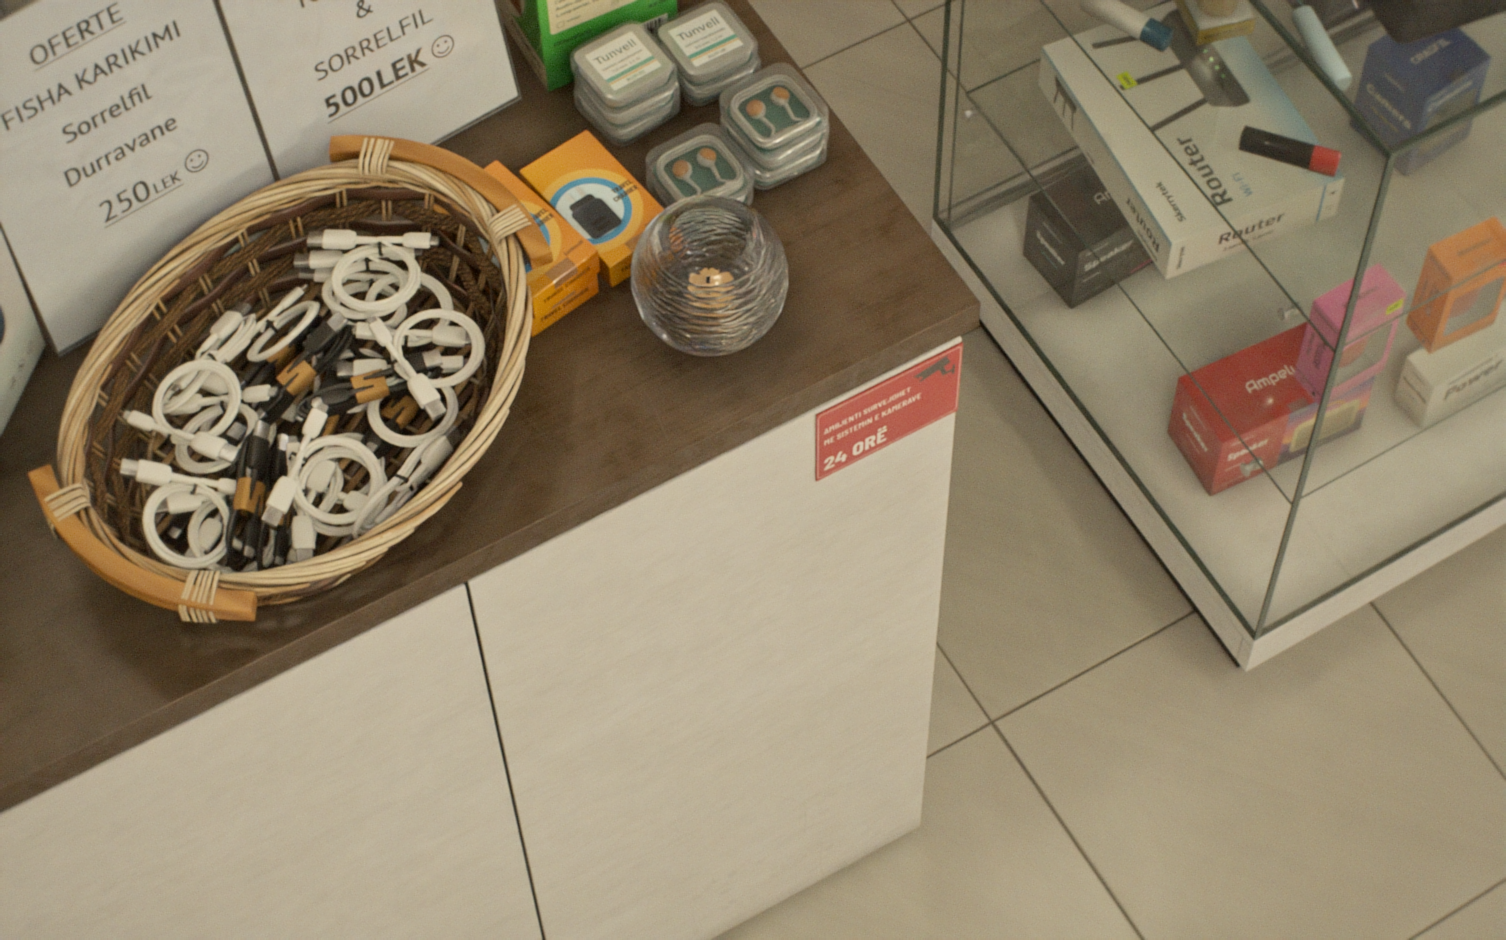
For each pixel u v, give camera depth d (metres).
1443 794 2.988
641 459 2.059
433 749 2.256
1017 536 3.174
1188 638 3.099
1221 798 2.994
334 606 1.999
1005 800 3.000
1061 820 2.987
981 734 3.043
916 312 2.123
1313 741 3.027
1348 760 3.013
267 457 2.001
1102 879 2.949
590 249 2.092
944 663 3.090
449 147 2.218
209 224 2.070
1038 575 3.146
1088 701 3.061
